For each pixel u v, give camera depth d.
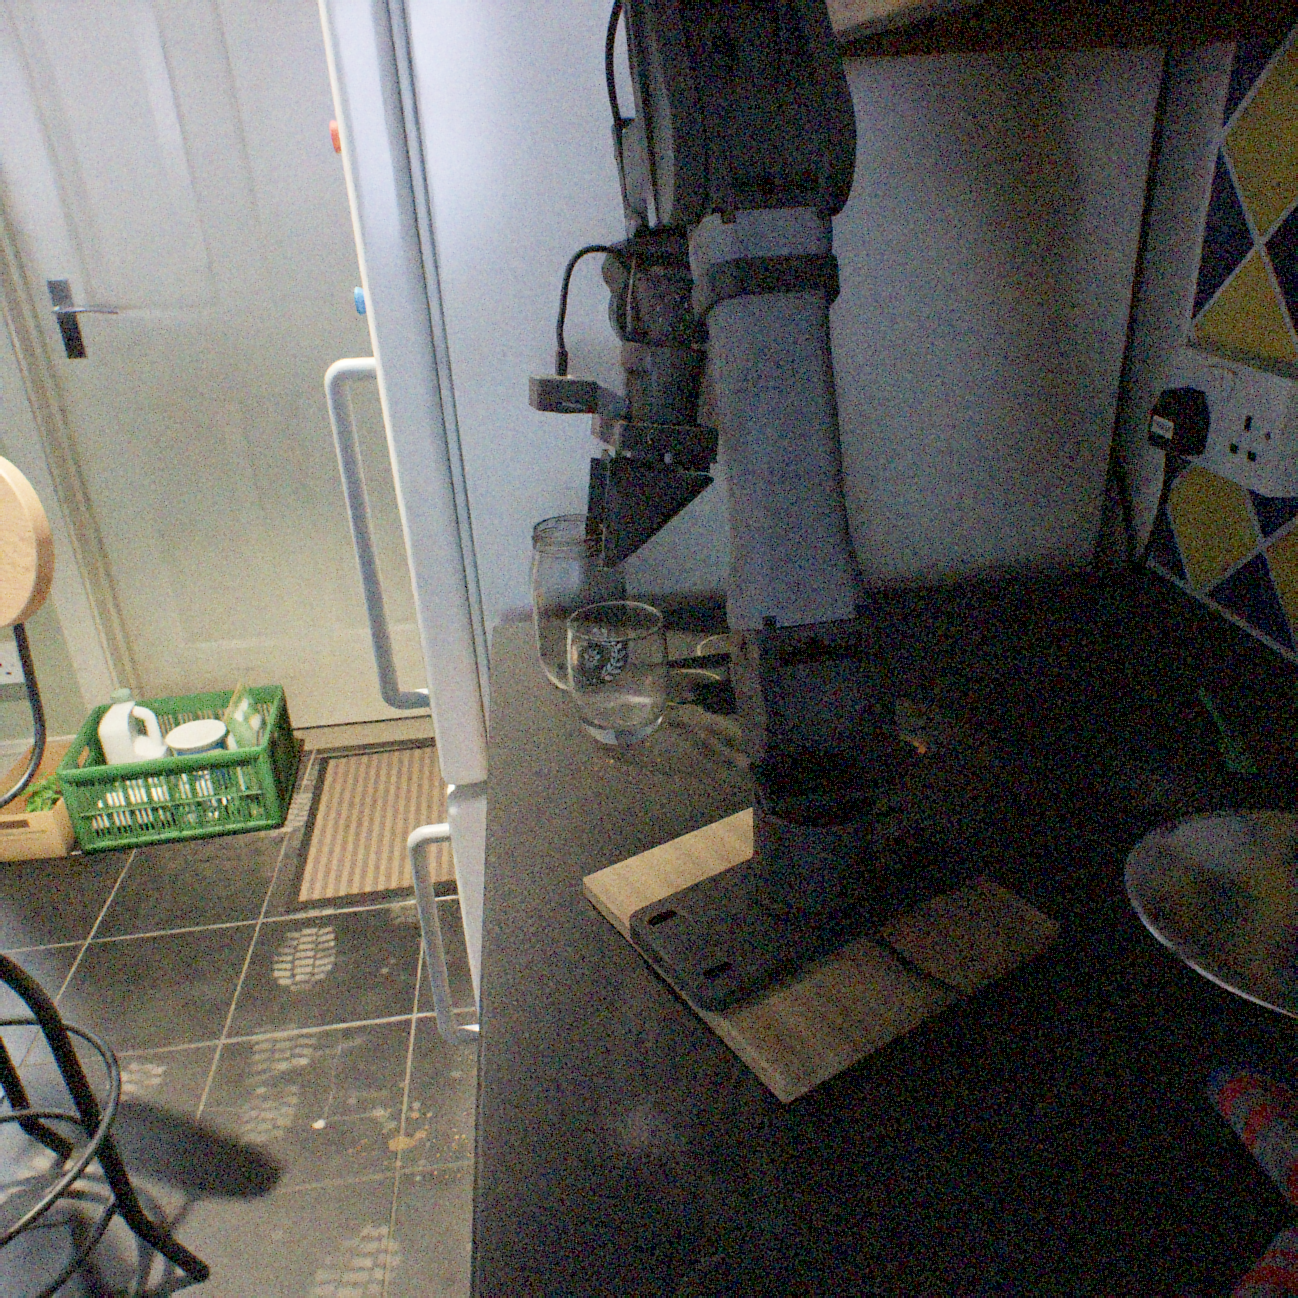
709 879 0.577
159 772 2.205
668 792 0.698
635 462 0.769
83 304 2.220
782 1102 0.472
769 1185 0.435
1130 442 1.047
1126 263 0.950
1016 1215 0.419
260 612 2.553
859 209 0.899
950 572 1.054
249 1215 1.471
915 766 0.716
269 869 2.180
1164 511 0.904
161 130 2.114
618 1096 0.479
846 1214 0.422
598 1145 0.456
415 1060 1.709
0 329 2.119
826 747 0.525
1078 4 0.754
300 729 2.702
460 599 1.000
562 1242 0.416
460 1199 1.481
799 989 0.515
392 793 2.406
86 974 1.919
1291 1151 0.396
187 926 2.028
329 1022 1.791
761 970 0.513
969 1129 0.456
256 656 2.594
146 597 2.496
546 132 0.842
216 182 2.161
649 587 1.016
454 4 0.798
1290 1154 0.396
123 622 2.506
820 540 0.511
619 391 0.935
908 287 0.932
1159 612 0.924
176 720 2.462
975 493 1.023
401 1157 1.547
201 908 2.075
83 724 2.506
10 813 2.339
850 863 0.533
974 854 0.588
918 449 0.996
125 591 2.483
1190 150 0.911
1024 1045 0.496
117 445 2.346
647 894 0.583
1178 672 0.823
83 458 2.347
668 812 0.677
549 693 0.830
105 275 2.207
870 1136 0.455
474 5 0.800
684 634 0.920
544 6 0.806
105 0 2.017
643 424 0.749
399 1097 1.644
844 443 0.983
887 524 1.023
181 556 2.471
